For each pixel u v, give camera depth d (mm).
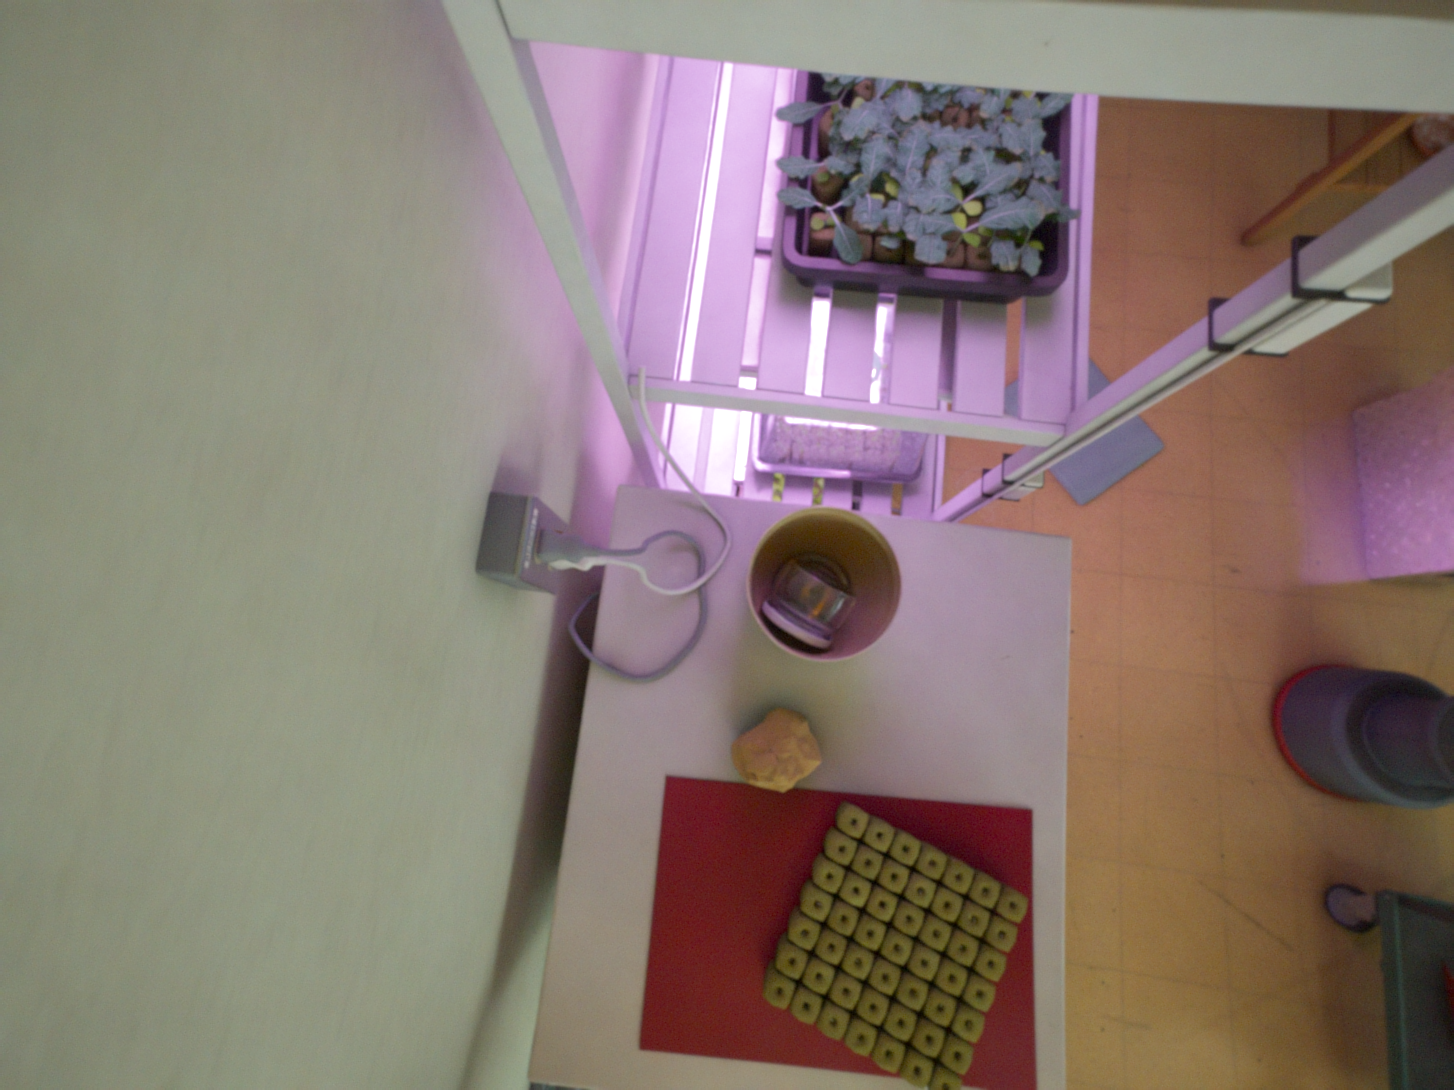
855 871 652
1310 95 265
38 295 182
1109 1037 1810
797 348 624
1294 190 2278
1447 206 308
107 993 230
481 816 576
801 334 627
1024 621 717
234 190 239
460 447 447
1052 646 712
